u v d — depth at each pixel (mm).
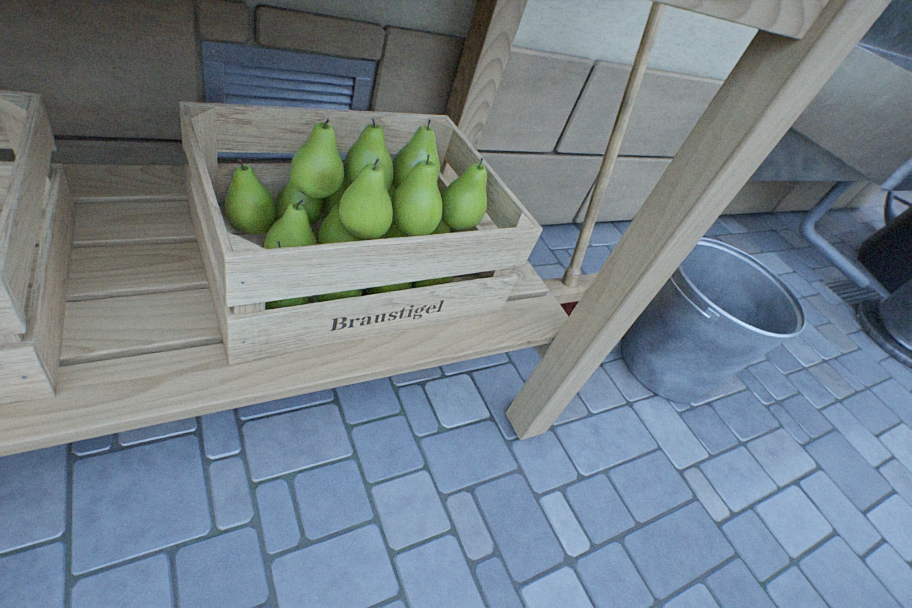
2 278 397
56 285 549
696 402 1109
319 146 614
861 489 1072
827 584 884
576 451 923
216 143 685
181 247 692
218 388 565
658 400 1079
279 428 787
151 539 637
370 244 549
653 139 1341
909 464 1178
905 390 1395
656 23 822
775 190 1863
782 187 1869
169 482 689
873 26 1361
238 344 569
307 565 668
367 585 672
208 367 579
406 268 605
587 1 974
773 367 1288
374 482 774
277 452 760
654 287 658
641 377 1092
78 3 646
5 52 651
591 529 825
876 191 2299
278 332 585
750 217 1922
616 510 863
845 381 1340
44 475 651
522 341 762
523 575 741
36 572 581
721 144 515
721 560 855
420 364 679
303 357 626
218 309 596
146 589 599
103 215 691
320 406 834
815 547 934
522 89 1040
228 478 714
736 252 1084
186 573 622
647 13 1054
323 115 726
